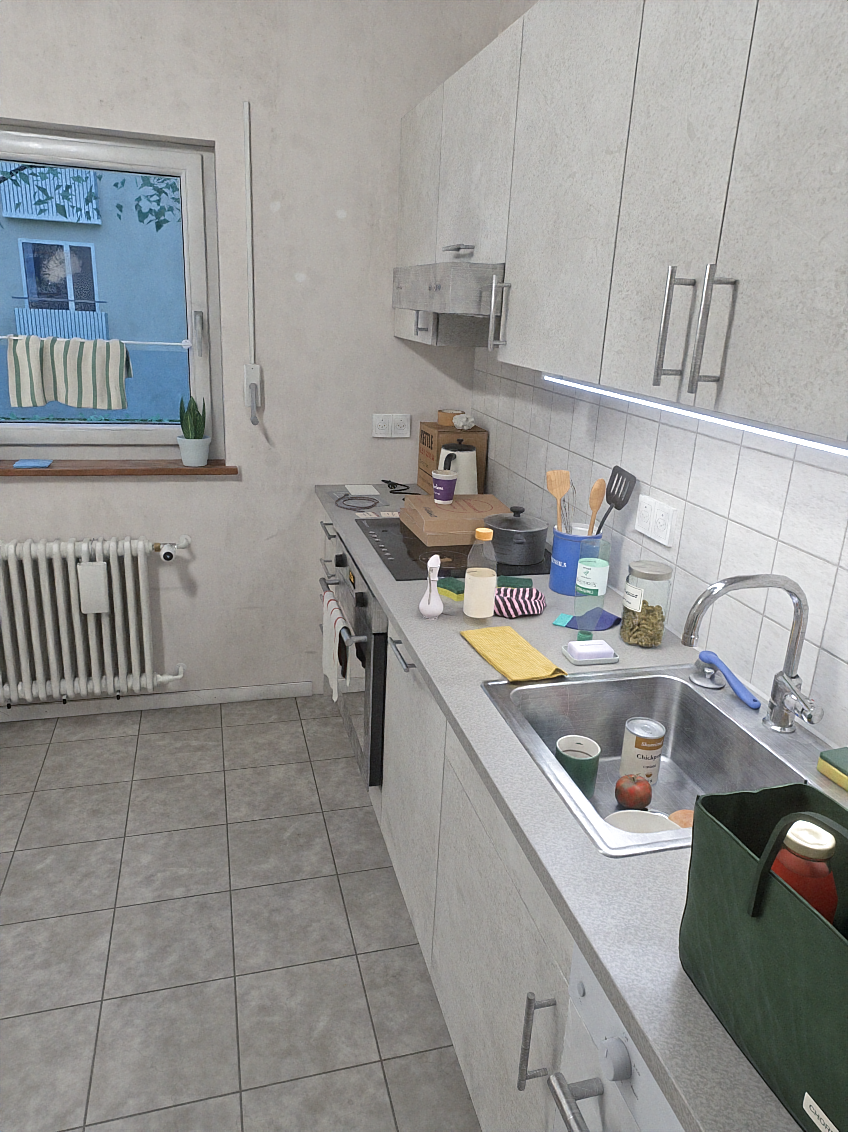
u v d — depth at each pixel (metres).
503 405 2.774
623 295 1.343
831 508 1.341
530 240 1.707
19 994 1.864
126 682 2.951
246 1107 1.633
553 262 1.602
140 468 2.809
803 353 0.950
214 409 2.970
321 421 2.970
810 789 0.860
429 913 1.762
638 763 1.494
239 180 2.649
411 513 2.486
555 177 1.579
